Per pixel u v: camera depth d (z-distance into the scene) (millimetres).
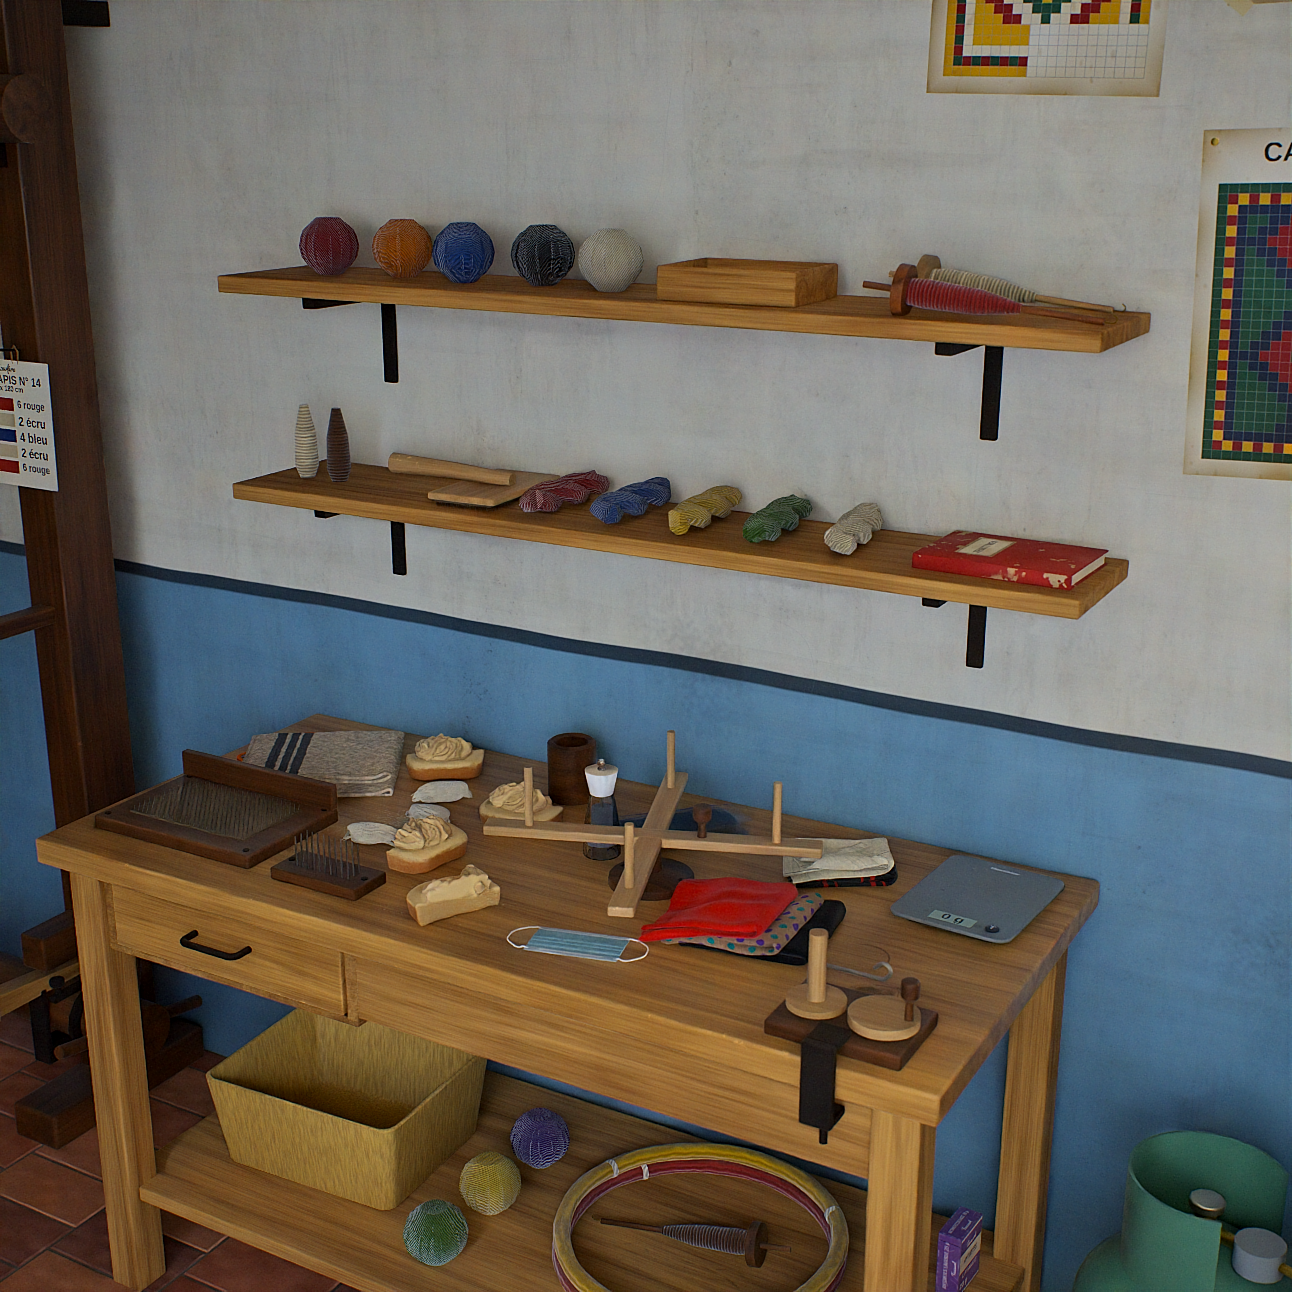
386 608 2924
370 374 2810
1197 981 2376
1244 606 2210
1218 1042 2384
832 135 2317
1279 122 2041
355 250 2627
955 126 2232
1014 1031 2436
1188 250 2130
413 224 2566
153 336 3026
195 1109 3259
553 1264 2512
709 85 2386
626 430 2598
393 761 2778
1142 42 2090
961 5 2186
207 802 2601
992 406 2294
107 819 2551
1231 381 2143
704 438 2535
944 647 2433
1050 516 2306
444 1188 2713
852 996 2048
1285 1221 2405
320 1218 2639
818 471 2458
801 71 2315
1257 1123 2387
